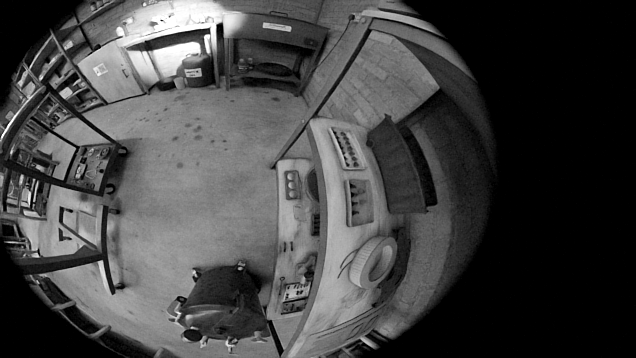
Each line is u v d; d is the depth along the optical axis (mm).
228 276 397
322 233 232
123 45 393
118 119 964
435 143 126
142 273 447
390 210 200
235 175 765
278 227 537
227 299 226
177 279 468
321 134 302
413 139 194
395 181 200
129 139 852
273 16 321
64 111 997
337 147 273
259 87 1190
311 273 357
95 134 882
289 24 373
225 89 1145
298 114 1025
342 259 172
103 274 275
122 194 665
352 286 131
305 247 481
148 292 375
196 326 118
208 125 918
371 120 427
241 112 990
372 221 194
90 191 431
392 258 121
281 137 898
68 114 954
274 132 914
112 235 530
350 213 203
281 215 548
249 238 618
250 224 652
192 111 984
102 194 520
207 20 417
